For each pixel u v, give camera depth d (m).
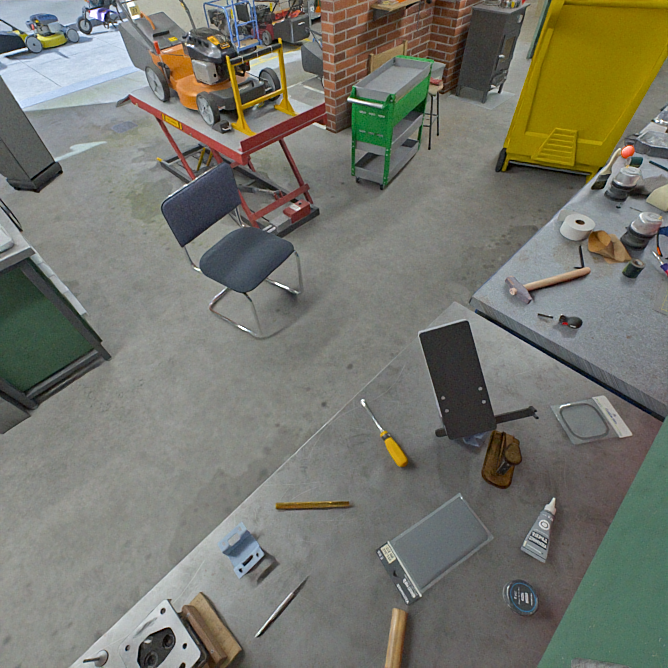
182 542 1.687
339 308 2.495
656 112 3.959
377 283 2.620
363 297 2.545
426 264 2.713
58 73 5.604
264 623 0.780
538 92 2.825
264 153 3.820
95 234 3.122
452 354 0.896
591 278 1.333
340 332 2.372
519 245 2.788
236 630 0.776
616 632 0.213
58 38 6.359
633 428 0.995
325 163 3.645
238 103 2.298
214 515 1.749
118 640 0.775
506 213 3.032
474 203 3.135
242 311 2.520
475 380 0.900
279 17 6.415
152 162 3.820
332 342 2.327
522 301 1.282
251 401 2.104
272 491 0.940
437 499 0.911
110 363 2.310
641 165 1.756
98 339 2.230
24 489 1.865
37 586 1.610
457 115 4.137
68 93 5.086
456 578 0.812
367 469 0.962
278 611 0.786
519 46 5.370
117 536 1.715
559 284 1.322
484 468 0.942
